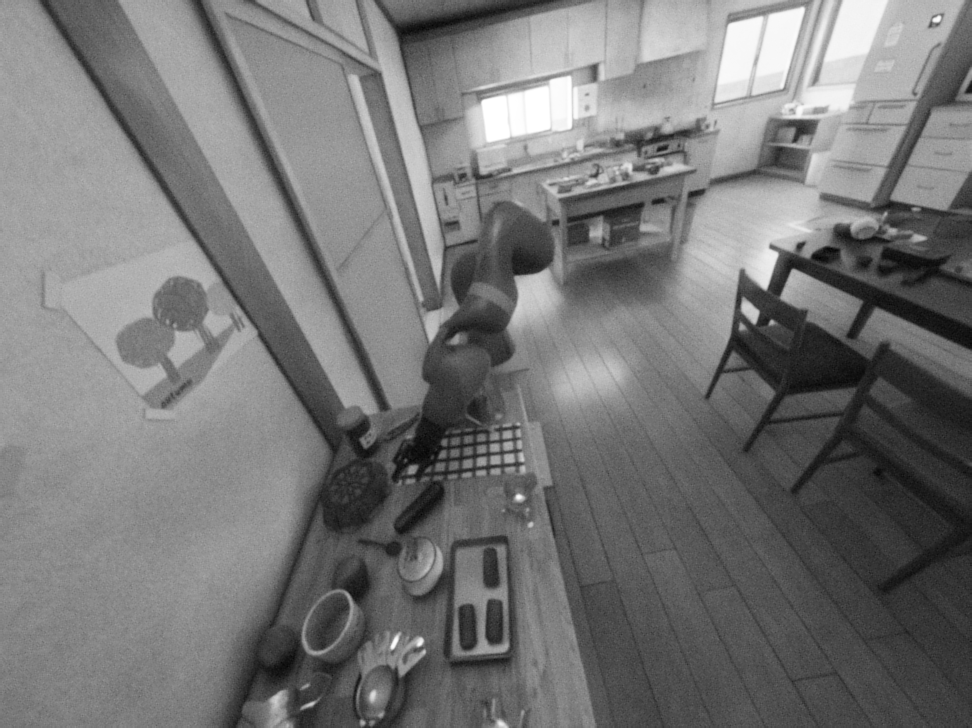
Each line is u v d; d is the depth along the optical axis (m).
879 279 1.395
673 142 4.638
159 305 0.566
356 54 1.853
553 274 3.763
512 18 4.177
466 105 4.623
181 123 0.662
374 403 1.417
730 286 2.937
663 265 3.474
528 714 0.524
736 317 1.663
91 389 0.455
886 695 1.006
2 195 0.401
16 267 0.402
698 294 2.924
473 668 0.578
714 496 1.550
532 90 4.628
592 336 2.704
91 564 0.425
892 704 0.990
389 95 2.850
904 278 1.354
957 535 0.977
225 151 0.786
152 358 0.541
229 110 0.823
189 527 0.556
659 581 1.328
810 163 4.616
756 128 5.129
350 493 0.840
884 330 2.198
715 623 1.200
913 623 1.115
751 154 5.330
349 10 2.051
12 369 0.385
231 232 0.746
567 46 4.099
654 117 4.911
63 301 0.441
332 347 1.138
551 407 2.167
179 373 0.582
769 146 5.232
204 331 0.645
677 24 3.971
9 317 0.389
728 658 1.125
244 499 0.675
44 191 0.441
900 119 3.245
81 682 0.398
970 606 1.123
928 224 1.687
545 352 2.643
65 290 0.445
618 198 3.097
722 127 5.077
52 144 0.458
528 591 0.655
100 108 0.527
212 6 0.771
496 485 0.850
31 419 0.393
